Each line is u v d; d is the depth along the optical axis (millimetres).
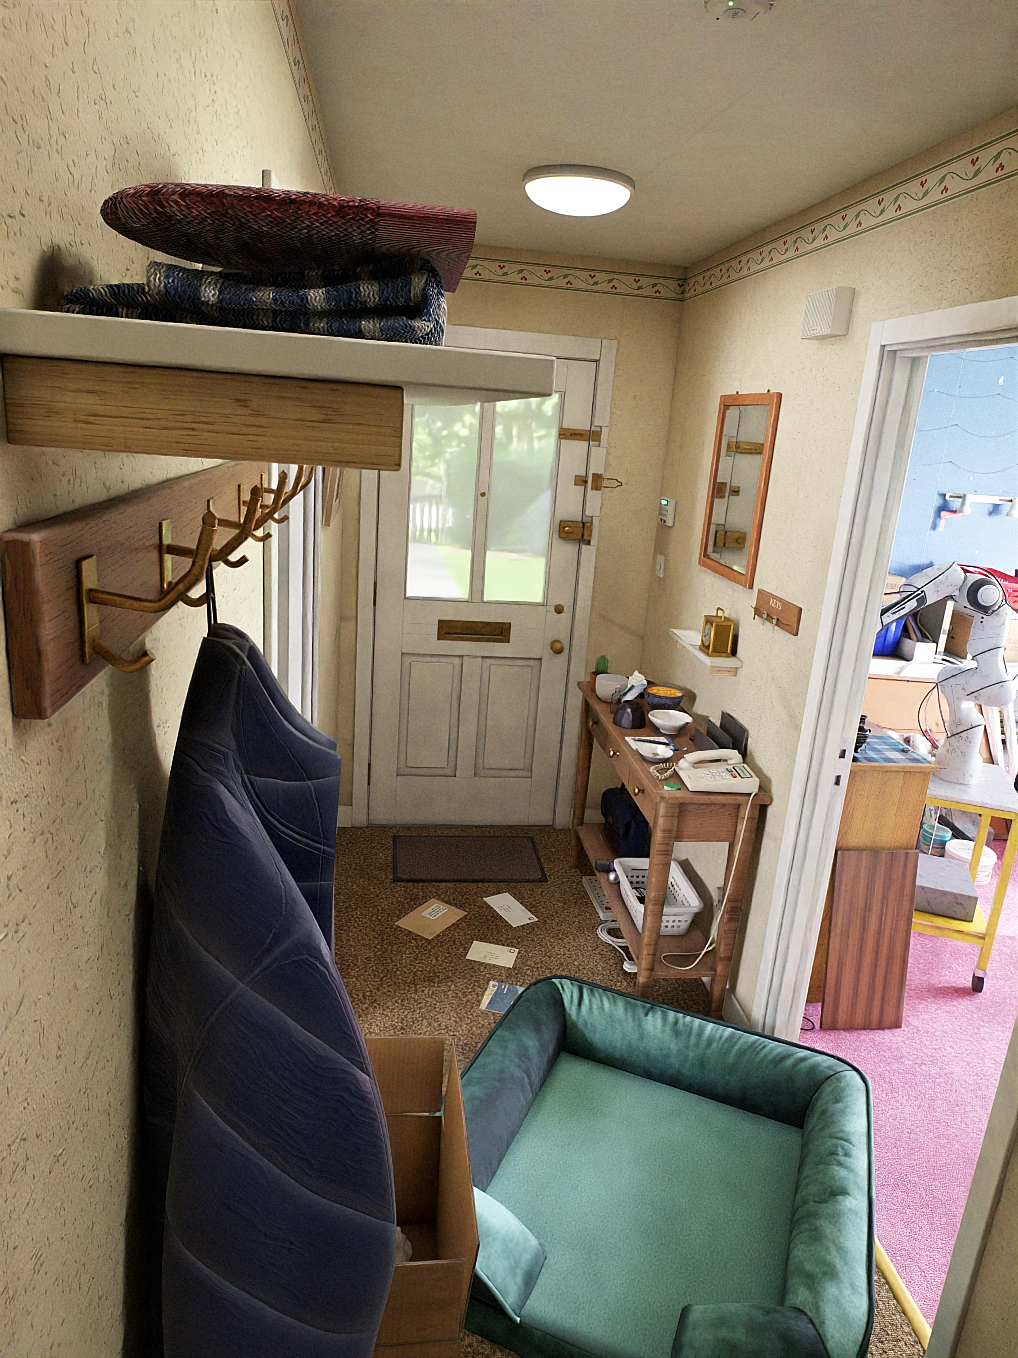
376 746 3851
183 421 414
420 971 2944
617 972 3021
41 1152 482
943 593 2920
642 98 1749
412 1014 2730
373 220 402
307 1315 669
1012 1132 1545
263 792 663
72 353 383
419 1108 1450
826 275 2341
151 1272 702
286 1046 634
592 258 3404
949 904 3093
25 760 441
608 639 3847
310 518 2152
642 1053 2386
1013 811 2884
